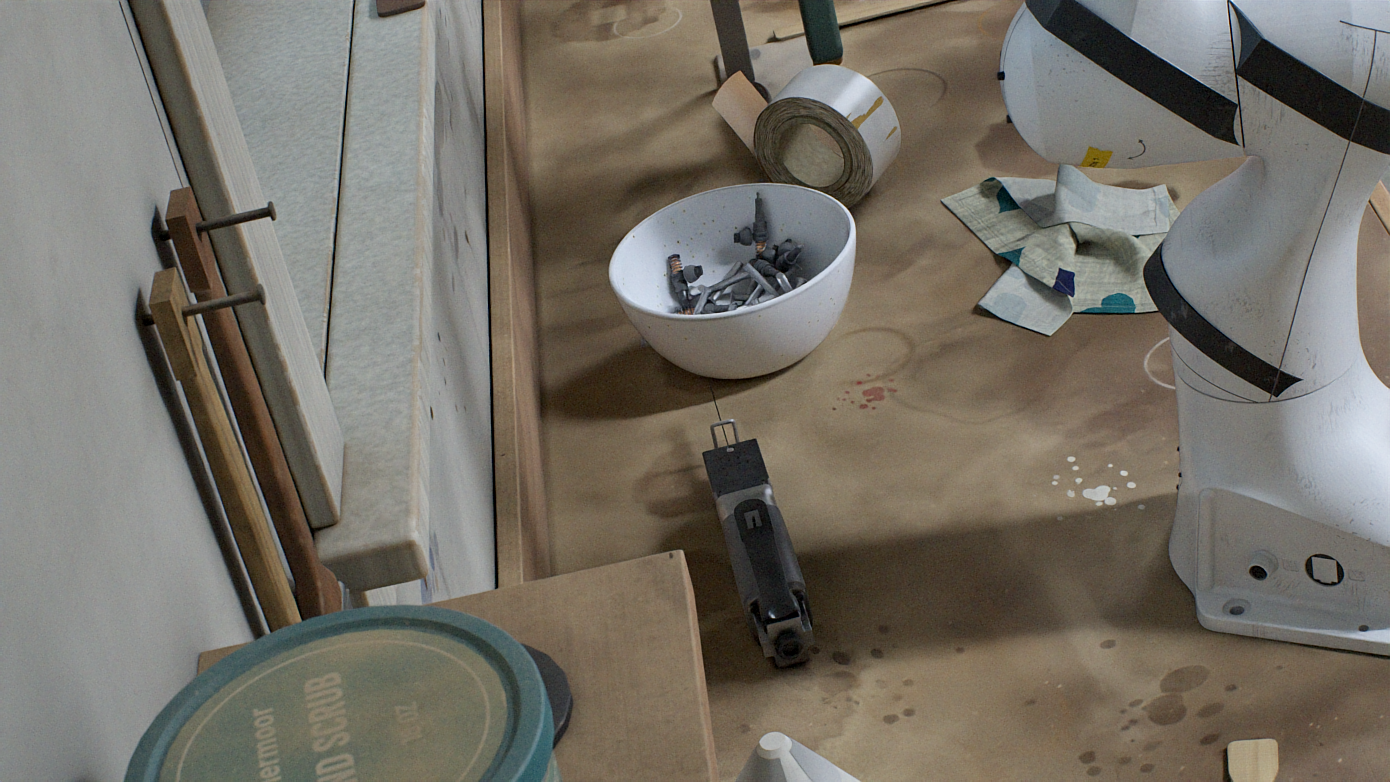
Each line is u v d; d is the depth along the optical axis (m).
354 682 0.673
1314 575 1.525
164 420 0.865
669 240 1.952
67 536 0.726
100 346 0.804
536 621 0.821
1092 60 1.395
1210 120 1.392
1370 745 1.443
